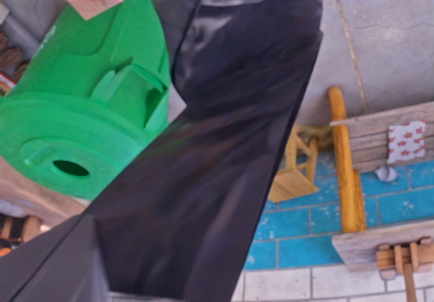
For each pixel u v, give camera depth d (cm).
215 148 11.2
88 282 6.1
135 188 10.6
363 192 193.1
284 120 11.2
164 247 8.6
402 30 135.2
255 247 206.0
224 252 7.8
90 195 118.4
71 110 81.2
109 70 91.1
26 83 84.6
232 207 8.8
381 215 181.4
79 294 5.7
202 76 19.9
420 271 133.2
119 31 99.6
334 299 170.2
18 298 5.3
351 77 163.2
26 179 131.6
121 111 88.5
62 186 111.7
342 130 154.7
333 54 152.0
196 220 8.9
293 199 211.2
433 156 173.2
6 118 83.3
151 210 9.7
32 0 131.9
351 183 141.1
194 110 15.3
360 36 141.3
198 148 11.5
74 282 6.0
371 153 175.2
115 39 97.3
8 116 82.8
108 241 9.0
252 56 18.5
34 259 6.7
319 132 203.6
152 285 7.9
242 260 7.4
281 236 202.4
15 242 152.3
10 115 82.4
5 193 132.1
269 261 197.5
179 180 10.4
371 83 165.1
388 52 146.8
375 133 161.4
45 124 82.3
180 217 9.2
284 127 10.8
